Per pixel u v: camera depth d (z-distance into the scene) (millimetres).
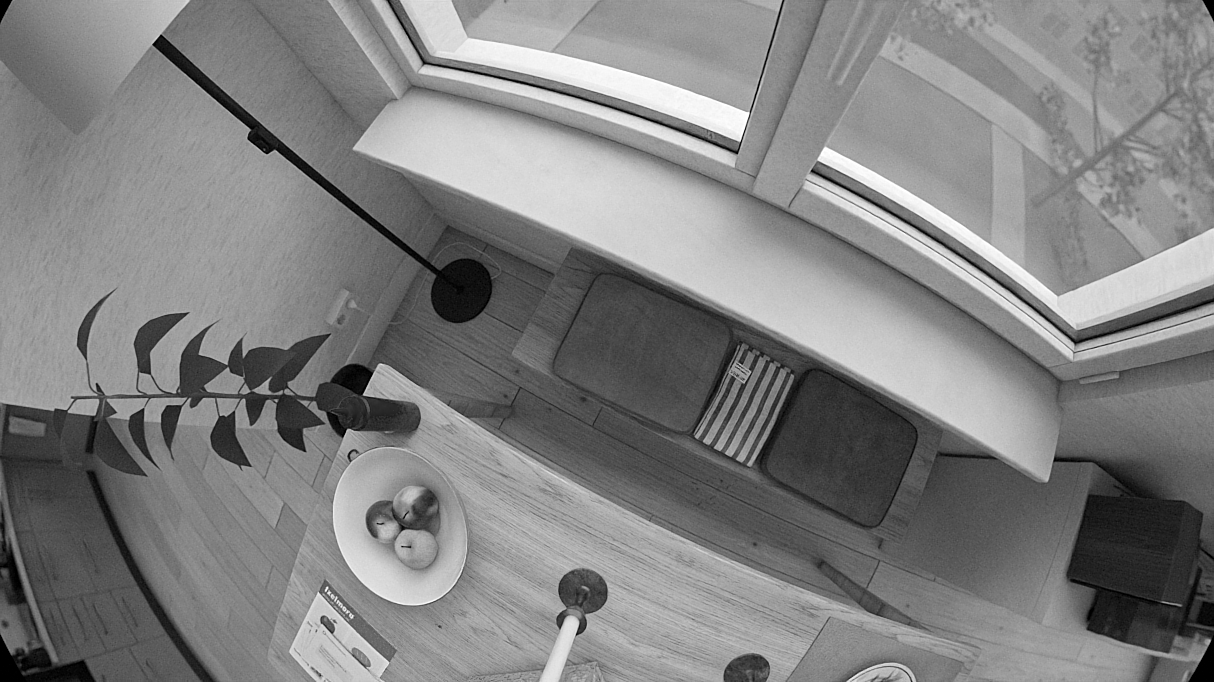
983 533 737
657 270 586
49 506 944
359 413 504
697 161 590
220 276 762
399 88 715
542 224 623
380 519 557
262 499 1403
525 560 597
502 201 638
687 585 566
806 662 505
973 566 710
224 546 1357
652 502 1295
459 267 1541
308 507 1380
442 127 695
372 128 720
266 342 988
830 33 271
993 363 499
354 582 602
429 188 1271
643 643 547
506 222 1229
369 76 674
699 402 890
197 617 1262
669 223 602
